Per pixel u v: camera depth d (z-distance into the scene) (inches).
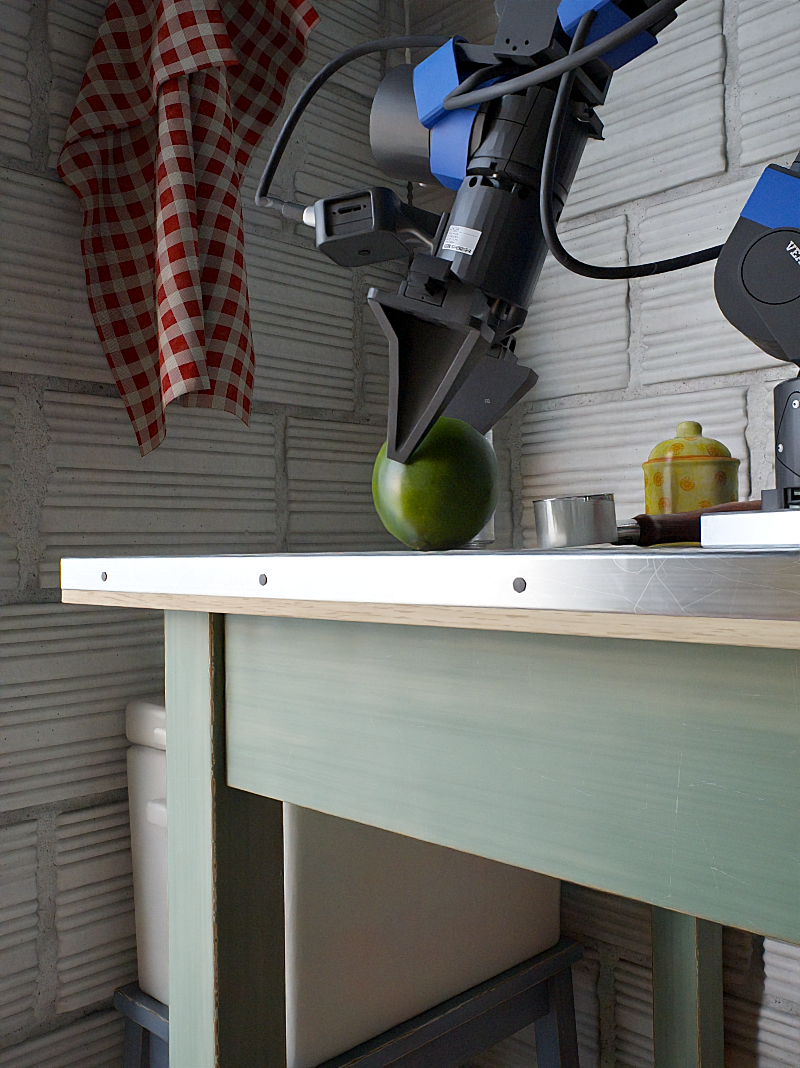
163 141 39.44
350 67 51.79
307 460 49.01
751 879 13.89
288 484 48.20
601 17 18.46
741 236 17.04
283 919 24.28
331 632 20.35
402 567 16.21
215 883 22.90
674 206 43.09
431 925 37.46
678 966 39.60
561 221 47.65
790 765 13.49
